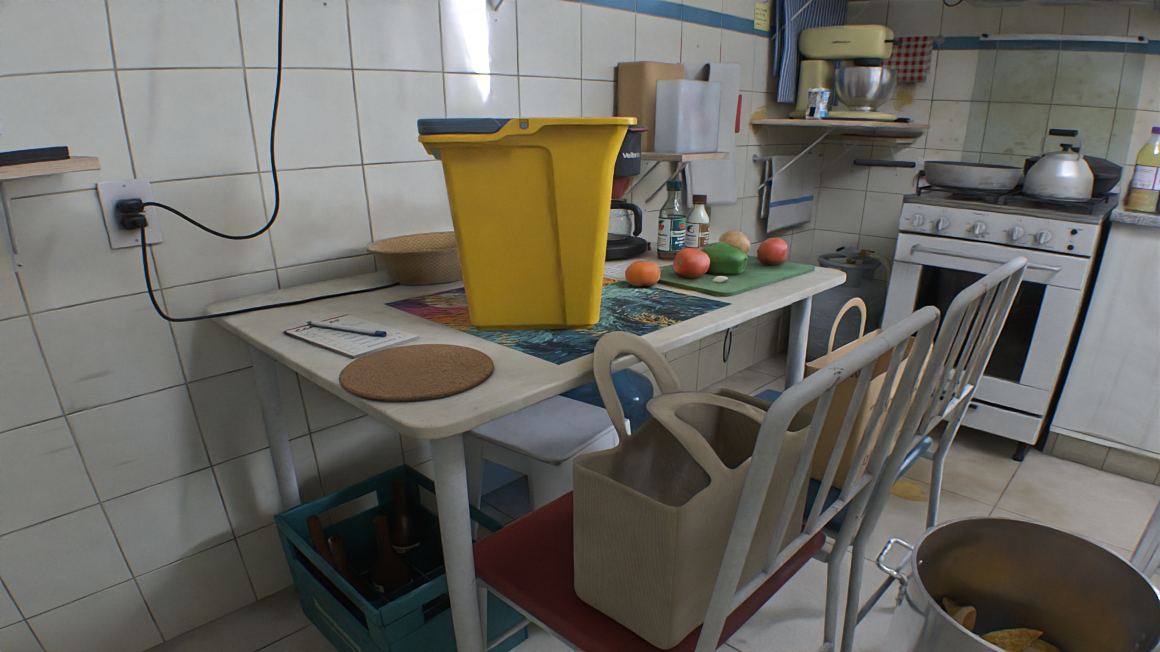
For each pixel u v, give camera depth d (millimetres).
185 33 940
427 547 1365
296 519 1216
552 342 880
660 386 855
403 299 1098
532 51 1430
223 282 1107
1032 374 1746
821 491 666
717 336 2393
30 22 782
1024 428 1802
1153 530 1117
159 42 918
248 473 1241
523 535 906
